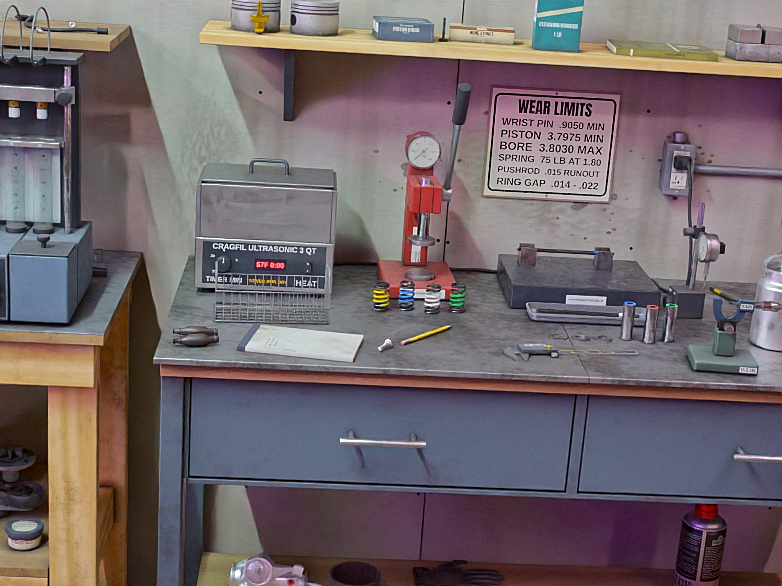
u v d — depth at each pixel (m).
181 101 2.879
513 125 2.922
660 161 2.965
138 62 2.852
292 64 2.696
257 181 2.659
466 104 2.616
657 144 2.954
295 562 3.100
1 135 2.538
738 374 2.457
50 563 2.635
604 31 2.878
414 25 2.684
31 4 2.807
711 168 2.950
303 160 2.928
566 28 2.682
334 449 2.454
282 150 2.920
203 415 2.424
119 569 3.102
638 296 2.751
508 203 2.976
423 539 3.203
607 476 2.495
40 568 2.639
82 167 2.910
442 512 3.185
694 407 2.463
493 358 2.455
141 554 3.180
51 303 2.446
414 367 2.383
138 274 2.984
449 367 2.395
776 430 2.484
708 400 2.460
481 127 2.925
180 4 2.821
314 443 2.449
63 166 2.582
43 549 2.711
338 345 2.443
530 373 2.392
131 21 2.827
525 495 2.498
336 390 2.422
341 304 2.700
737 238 3.024
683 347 2.583
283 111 2.895
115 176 2.919
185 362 2.351
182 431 2.421
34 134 2.562
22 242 2.485
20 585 2.647
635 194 2.984
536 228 2.996
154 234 2.960
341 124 2.909
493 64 2.887
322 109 2.898
